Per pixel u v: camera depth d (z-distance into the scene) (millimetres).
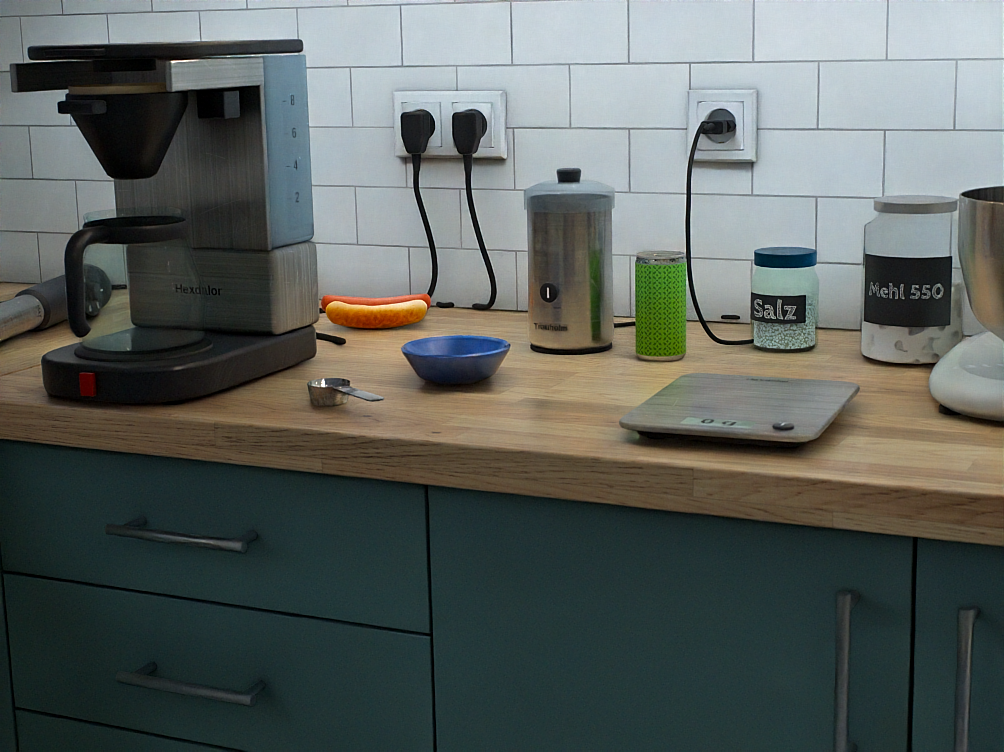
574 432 1448
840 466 1317
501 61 2010
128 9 2226
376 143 2105
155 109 1570
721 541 1365
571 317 1777
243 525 1571
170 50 1532
